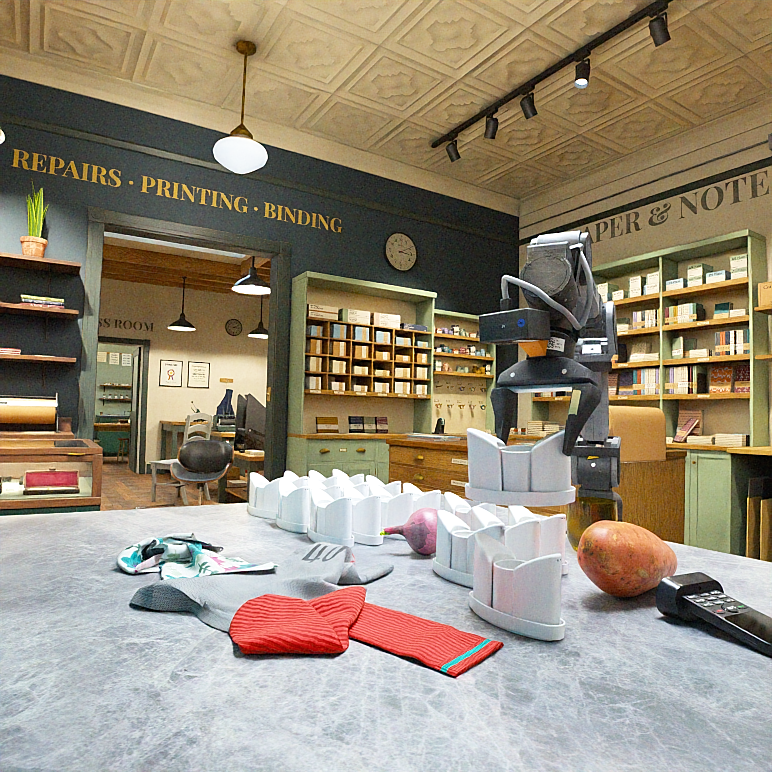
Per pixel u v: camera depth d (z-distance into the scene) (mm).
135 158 3821
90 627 534
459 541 721
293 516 1014
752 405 3582
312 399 4480
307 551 748
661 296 4166
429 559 839
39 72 3468
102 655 474
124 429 10469
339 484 1149
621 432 2267
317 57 3451
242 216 4230
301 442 4122
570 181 5133
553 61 3425
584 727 380
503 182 5288
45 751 332
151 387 9119
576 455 1023
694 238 4213
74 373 3596
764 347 3688
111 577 700
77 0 2930
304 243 4502
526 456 620
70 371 3584
